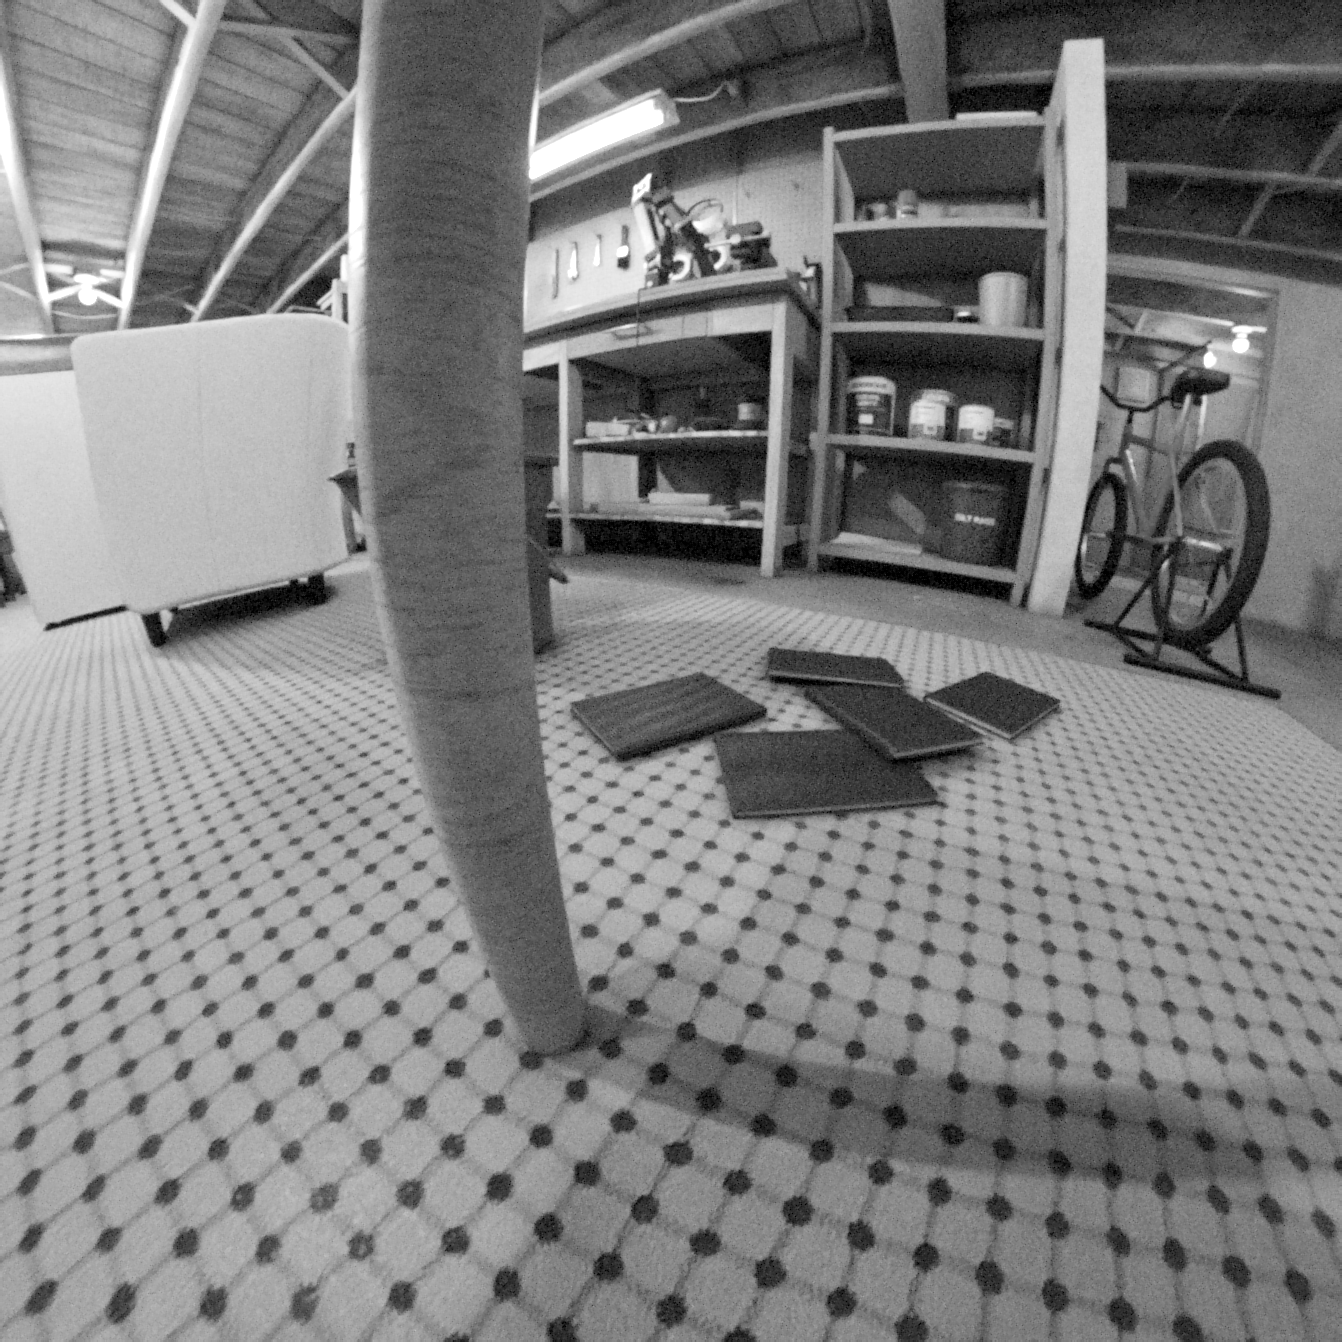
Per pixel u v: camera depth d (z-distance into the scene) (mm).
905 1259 106
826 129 956
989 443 1185
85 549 979
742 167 1383
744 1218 128
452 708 116
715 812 388
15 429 710
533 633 701
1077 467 1015
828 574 1544
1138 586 2161
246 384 730
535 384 1910
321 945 232
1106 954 226
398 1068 174
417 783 403
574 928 273
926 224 972
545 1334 85
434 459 93
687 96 1118
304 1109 143
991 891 293
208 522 760
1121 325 2088
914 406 1240
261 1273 80
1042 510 1169
